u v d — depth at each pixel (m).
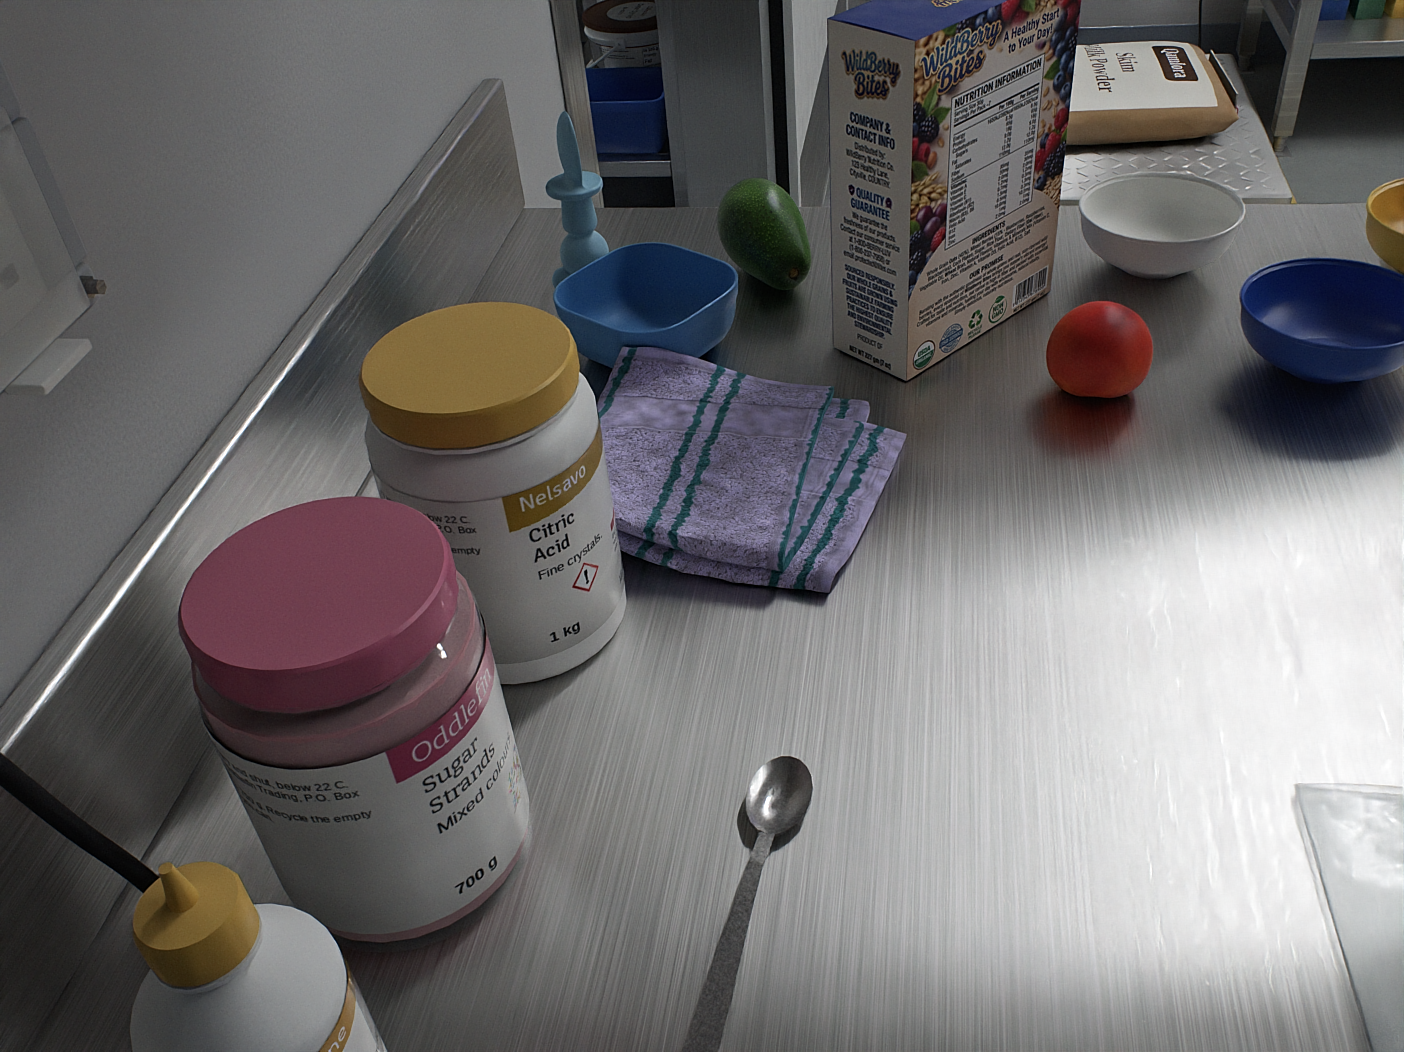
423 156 0.836
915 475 0.690
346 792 0.425
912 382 0.759
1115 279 0.832
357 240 0.746
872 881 0.495
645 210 0.967
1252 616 0.589
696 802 0.532
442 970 0.481
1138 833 0.503
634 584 0.640
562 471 0.532
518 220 0.971
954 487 0.679
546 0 1.081
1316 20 2.736
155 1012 0.354
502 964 0.480
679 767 0.547
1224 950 0.462
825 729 0.557
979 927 0.476
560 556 0.553
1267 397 0.719
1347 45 2.763
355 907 0.465
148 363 0.552
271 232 0.649
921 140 0.670
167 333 0.565
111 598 0.508
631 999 0.465
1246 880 0.483
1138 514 0.650
